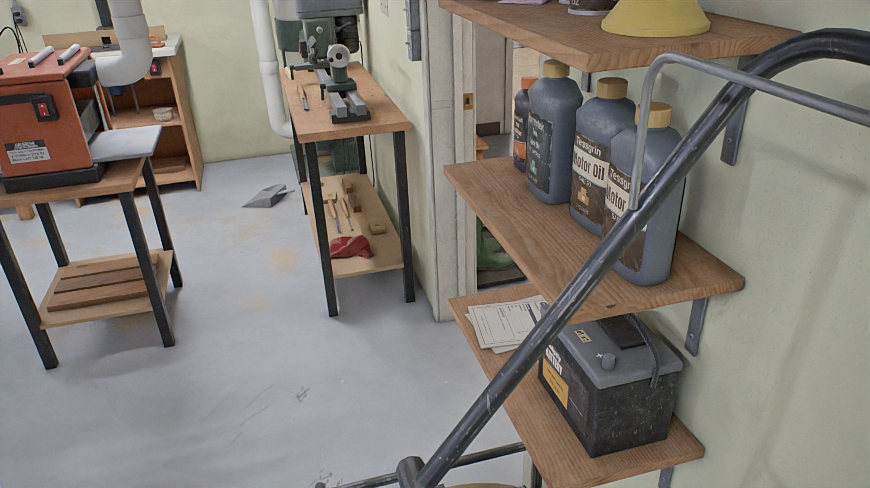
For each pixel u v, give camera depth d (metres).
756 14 0.715
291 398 2.257
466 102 2.237
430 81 2.147
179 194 3.957
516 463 1.955
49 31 3.837
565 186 0.994
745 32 0.662
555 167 0.976
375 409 2.190
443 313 2.610
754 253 0.780
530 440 0.971
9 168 2.121
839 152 0.639
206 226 3.534
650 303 0.774
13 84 2.019
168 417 2.196
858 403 0.667
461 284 2.554
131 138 2.422
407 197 2.535
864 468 0.673
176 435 2.118
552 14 0.817
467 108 2.226
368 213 3.129
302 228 3.463
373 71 3.202
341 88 2.515
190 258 3.211
